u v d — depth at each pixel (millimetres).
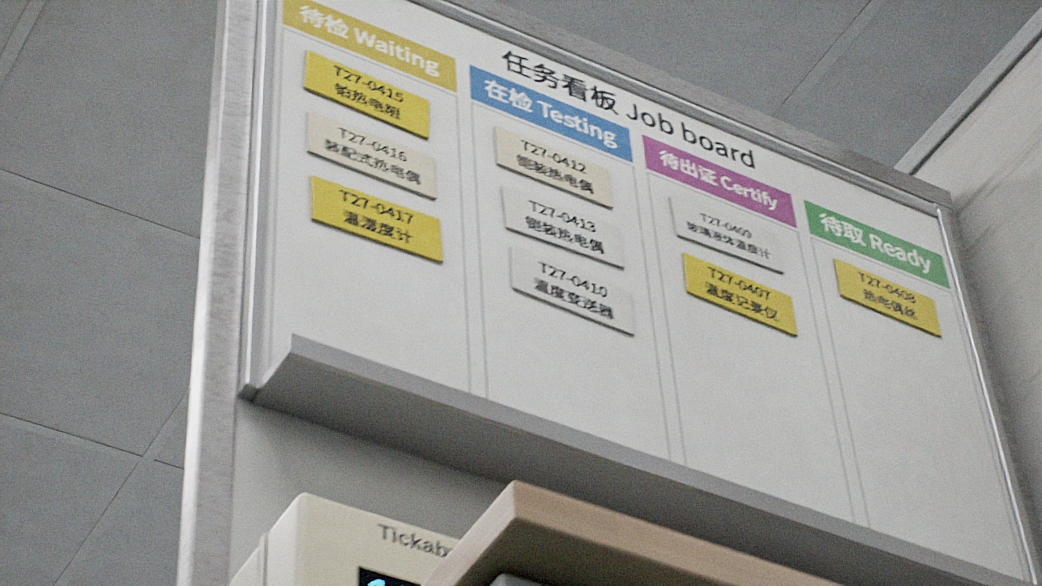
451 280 1799
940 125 2396
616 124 2070
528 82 2039
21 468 4315
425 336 1739
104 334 4050
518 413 1658
